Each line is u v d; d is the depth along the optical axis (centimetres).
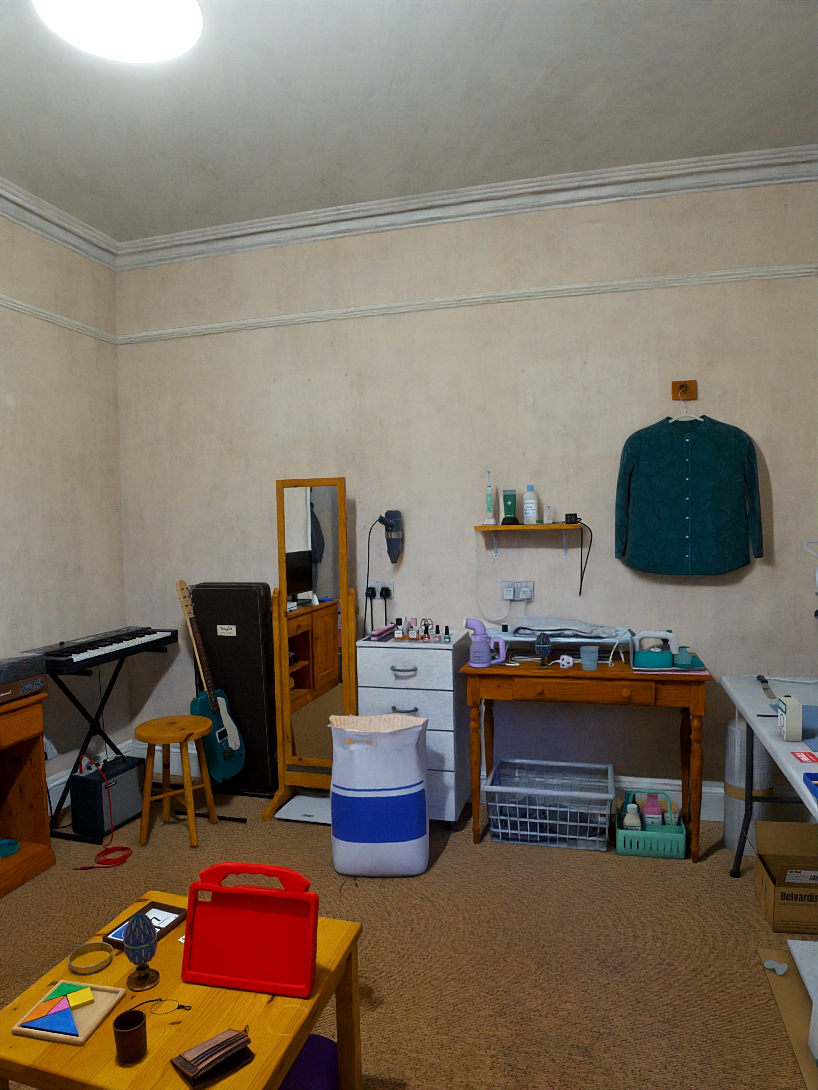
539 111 240.5
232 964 130.1
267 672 333.4
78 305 338.5
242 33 196.2
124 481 368.8
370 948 212.2
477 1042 170.9
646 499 289.2
